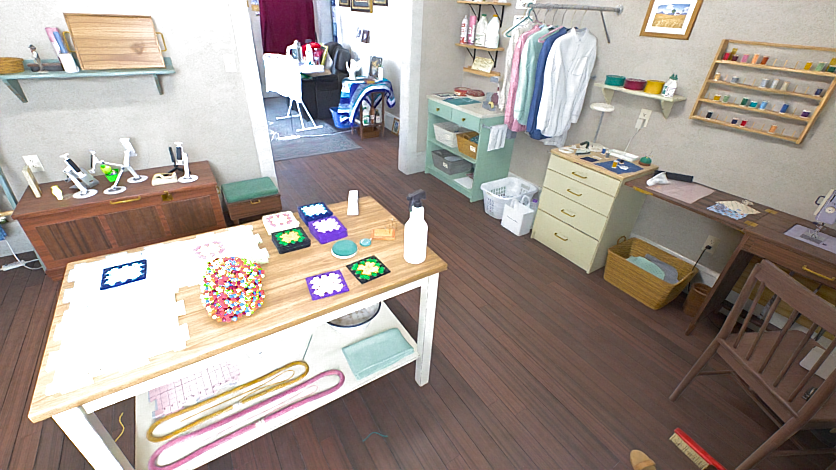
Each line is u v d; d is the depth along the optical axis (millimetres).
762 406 1612
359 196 3635
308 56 4827
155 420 1420
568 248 2800
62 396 917
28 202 2240
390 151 4795
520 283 2590
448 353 2034
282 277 1349
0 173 2186
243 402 1485
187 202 2585
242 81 2877
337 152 4668
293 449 1561
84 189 2352
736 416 1791
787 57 1893
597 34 2669
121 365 990
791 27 1855
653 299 2386
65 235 2292
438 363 1974
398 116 5343
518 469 1536
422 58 3619
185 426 1389
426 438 1628
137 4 2360
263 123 3086
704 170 2323
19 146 2370
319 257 1465
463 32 3585
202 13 2555
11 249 2341
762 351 1556
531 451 1601
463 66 3922
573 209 2675
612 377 1951
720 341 1608
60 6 2187
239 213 2927
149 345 1050
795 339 1625
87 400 930
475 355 2031
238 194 2889
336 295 1280
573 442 1644
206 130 2900
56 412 902
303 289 1299
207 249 1447
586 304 2434
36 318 2108
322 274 1372
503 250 2936
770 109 1996
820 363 1224
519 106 2783
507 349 2078
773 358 1526
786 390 1395
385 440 1612
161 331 1095
